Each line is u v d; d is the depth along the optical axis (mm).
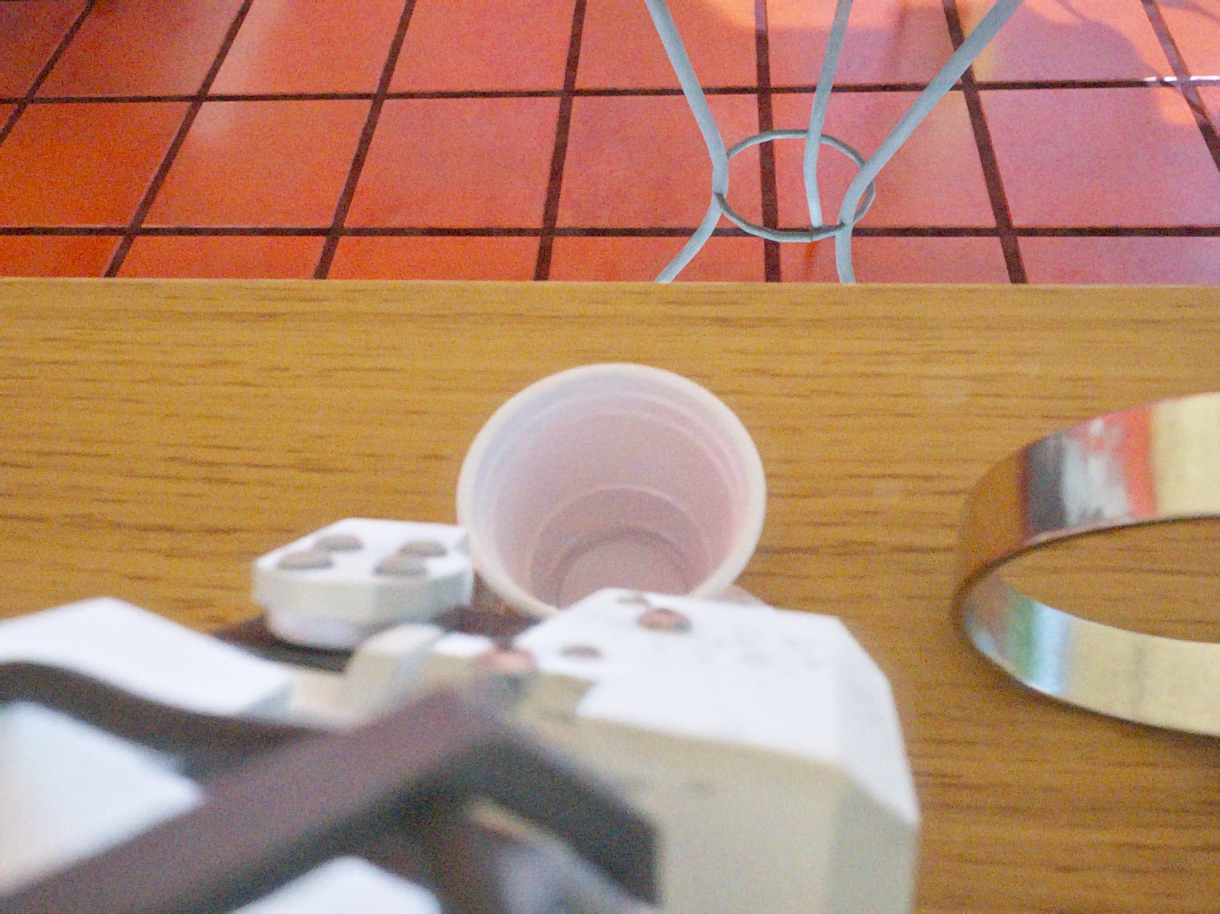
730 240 1281
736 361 213
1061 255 1220
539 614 124
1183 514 101
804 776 54
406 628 79
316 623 80
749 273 1243
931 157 1347
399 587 80
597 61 1542
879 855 56
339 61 1596
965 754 160
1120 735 160
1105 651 166
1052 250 1227
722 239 1283
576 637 77
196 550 195
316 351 224
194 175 1447
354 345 225
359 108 1515
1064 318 213
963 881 149
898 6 1568
